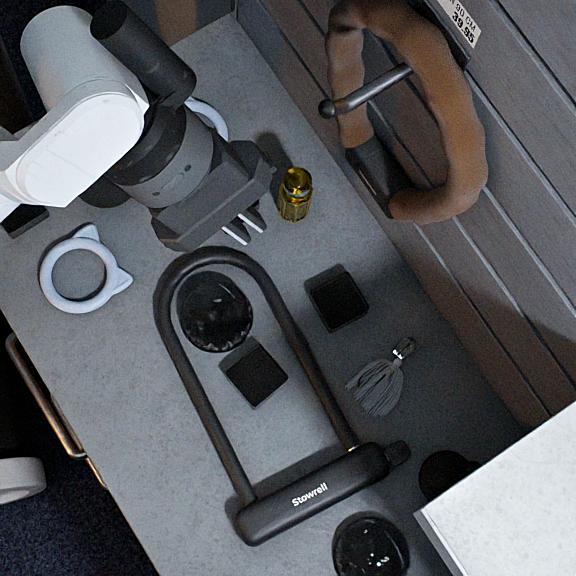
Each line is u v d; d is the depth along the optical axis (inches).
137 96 32.72
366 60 39.74
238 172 37.47
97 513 75.41
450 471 43.54
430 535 33.18
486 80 32.34
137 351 46.63
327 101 32.41
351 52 38.17
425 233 44.06
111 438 45.57
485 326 43.72
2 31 84.91
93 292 47.22
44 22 33.38
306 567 44.59
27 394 77.37
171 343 46.10
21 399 77.25
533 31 28.56
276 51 48.43
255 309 47.42
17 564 74.20
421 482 44.14
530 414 44.58
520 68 30.19
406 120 39.45
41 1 85.80
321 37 42.54
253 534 43.44
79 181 32.94
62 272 47.39
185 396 46.22
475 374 47.18
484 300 42.24
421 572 44.79
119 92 31.55
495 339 43.57
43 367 46.22
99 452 45.38
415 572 44.77
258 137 49.62
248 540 43.48
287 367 46.80
